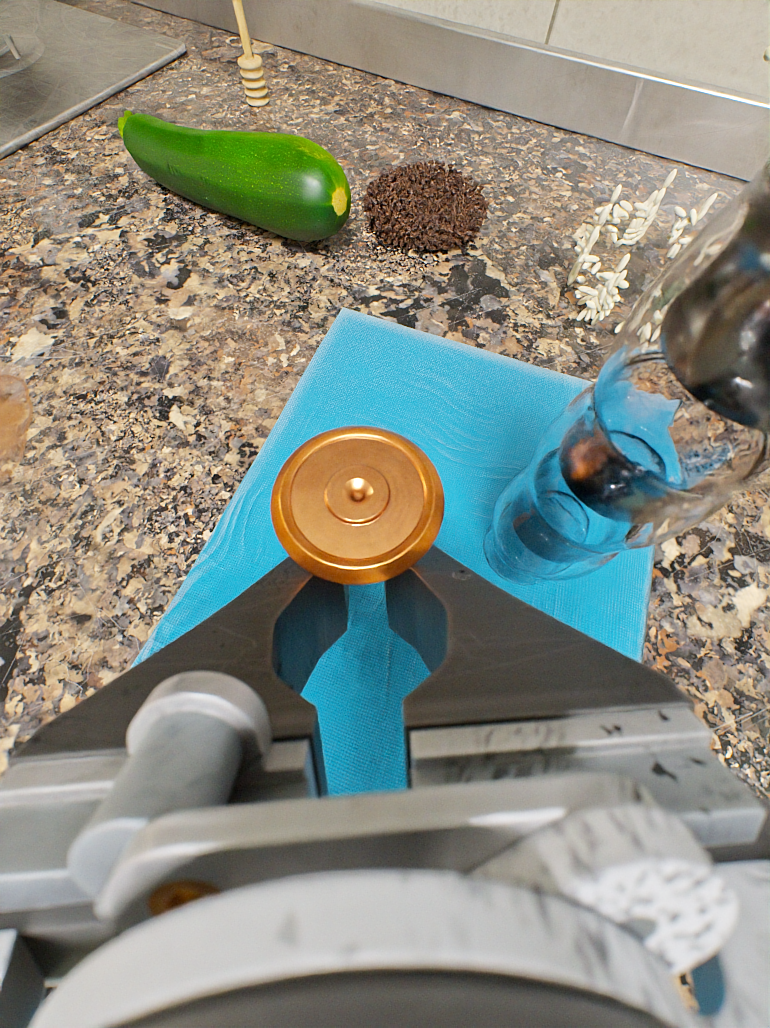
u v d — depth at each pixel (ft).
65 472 0.627
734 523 0.606
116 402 0.684
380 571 0.316
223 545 0.569
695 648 0.531
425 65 1.103
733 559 0.583
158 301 0.785
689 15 0.859
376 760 0.467
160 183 0.901
